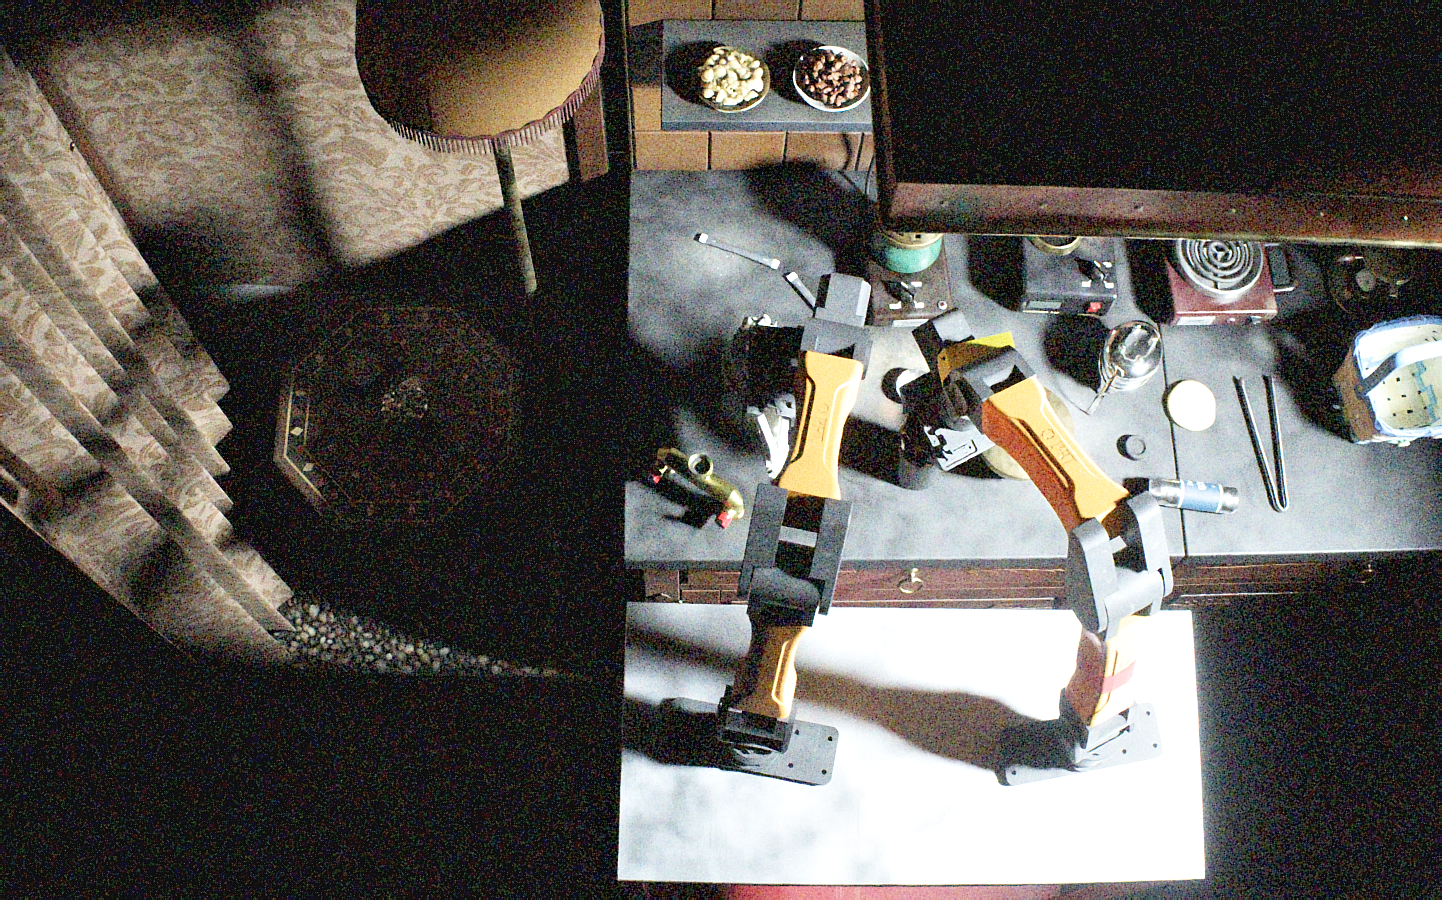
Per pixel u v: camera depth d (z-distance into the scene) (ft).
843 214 6.651
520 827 8.530
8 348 5.044
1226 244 6.422
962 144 3.617
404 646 8.938
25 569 6.363
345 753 8.669
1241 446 6.270
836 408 4.806
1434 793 8.605
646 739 5.724
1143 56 3.444
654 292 6.503
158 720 8.731
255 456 8.103
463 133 4.857
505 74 4.670
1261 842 8.514
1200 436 6.285
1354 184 3.675
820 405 4.800
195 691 8.802
